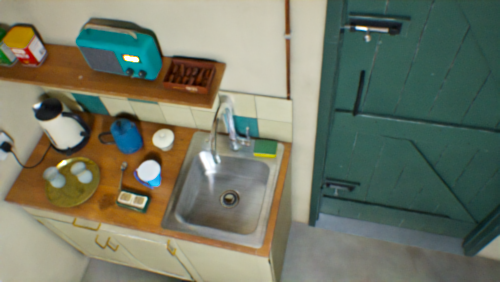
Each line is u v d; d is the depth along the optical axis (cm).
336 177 206.7
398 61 132.9
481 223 209.7
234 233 153.3
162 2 125.2
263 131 170.3
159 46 142.7
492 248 213.7
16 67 150.4
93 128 187.6
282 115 157.6
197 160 176.1
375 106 154.1
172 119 179.8
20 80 146.9
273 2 115.2
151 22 133.6
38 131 188.0
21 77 147.3
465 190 188.0
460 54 124.6
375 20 119.2
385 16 118.5
